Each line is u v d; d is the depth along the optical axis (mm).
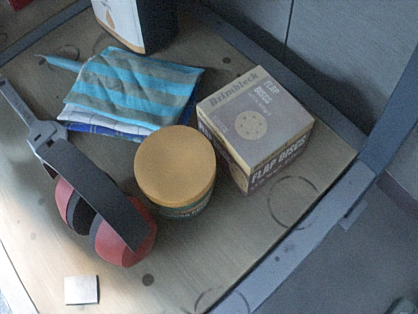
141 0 566
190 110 596
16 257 491
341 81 671
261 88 525
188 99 604
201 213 526
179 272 485
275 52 783
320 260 677
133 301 465
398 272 655
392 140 484
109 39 704
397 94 431
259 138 485
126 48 690
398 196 707
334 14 586
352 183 545
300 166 560
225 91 524
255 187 530
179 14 735
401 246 681
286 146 496
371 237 694
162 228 516
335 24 598
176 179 461
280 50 765
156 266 489
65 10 763
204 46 687
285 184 546
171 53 679
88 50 691
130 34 633
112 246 416
